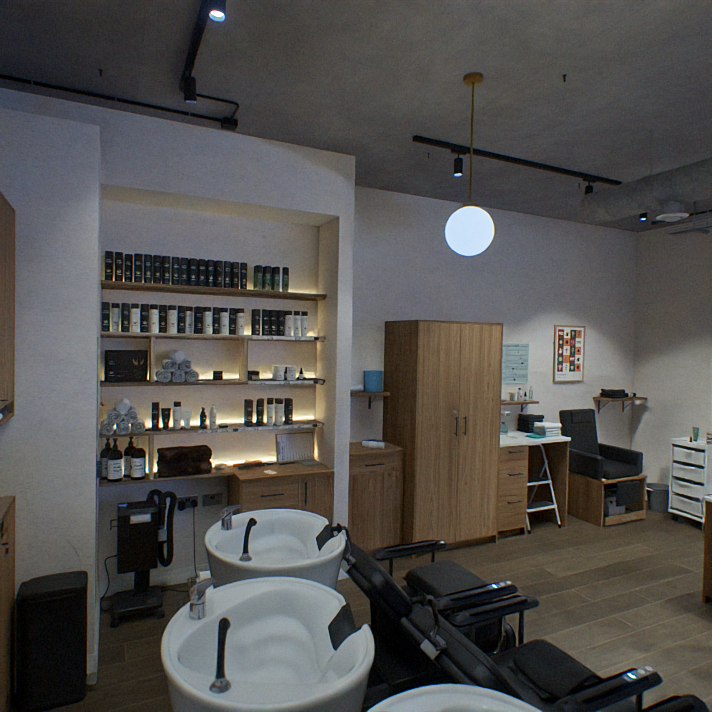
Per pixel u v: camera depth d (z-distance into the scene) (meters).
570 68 2.589
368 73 2.678
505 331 5.405
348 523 4.200
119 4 2.163
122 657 2.907
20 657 2.480
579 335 5.858
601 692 1.715
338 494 3.901
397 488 4.392
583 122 3.210
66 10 2.211
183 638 1.496
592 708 1.668
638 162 3.885
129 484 3.645
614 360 6.140
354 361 4.656
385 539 4.355
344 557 2.434
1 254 2.243
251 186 3.547
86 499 2.728
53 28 2.342
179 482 3.792
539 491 5.440
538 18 2.198
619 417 6.208
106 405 3.567
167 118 3.279
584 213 3.669
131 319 3.455
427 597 1.760
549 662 2.069
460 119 3.204
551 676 1.993
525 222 5.479
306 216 3.880
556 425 5.149
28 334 2.594
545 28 2.266
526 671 2.039
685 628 3.331
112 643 3.038
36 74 2.760
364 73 2.679
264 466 3.936
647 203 3.264
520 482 4.857
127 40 2.425
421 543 2.953
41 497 2.639
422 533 4.336
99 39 2.422
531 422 5.320
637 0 2.071
